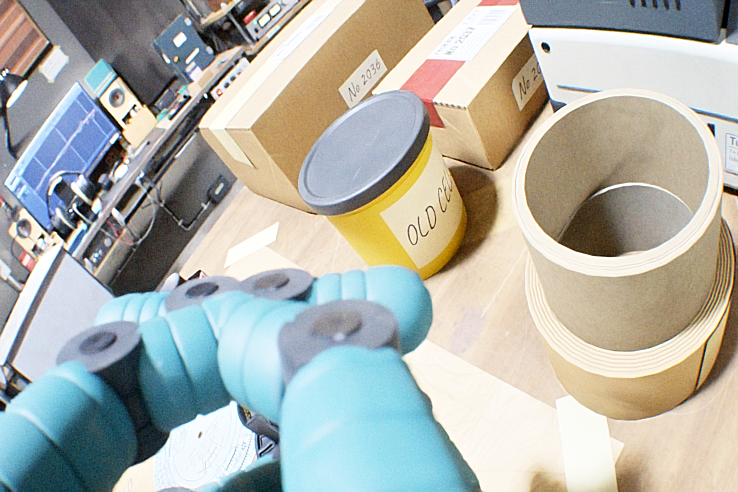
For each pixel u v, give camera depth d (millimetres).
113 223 1726
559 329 173
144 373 62
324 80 394
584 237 212
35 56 1706
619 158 182
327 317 63
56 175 1558
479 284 271
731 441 132
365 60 417
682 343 135
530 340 229
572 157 184
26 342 1086
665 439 155
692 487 134
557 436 189
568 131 176
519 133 325
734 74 143
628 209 199
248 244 463
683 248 109
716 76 153
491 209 301
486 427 214
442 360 254
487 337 246
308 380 52
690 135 134
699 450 141
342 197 248
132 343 62
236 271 446
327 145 300
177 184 2484
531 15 226
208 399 68
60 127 1759
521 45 301
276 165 382
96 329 68
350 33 400
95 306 1335
